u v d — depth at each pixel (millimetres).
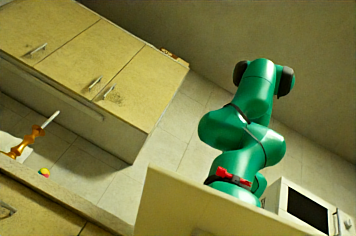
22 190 825
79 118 1579
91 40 1753
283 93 1019
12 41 1501
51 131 1634
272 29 2114
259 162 752
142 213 604
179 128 2043
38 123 1633
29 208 803
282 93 1020
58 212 826
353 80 2154
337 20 1942
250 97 852
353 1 1847
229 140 799
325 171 2396
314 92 2311
